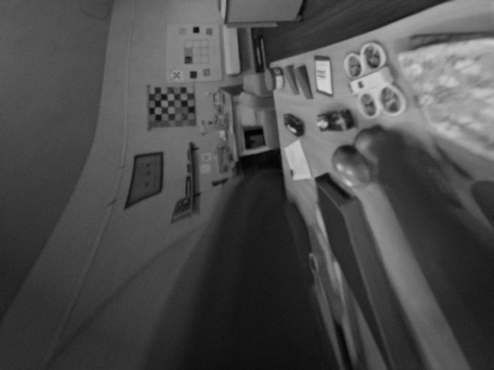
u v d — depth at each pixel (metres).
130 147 2.123
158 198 1.983
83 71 1.954
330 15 1.502
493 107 0.151
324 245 0.385
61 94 1.623
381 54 0.288
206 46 3.102
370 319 0.281
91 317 1.718
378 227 0.284
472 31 0.175
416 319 0.263
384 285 0.283
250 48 3.330
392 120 0.261
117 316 1.659
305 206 0.502
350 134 0.352
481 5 0.170
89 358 1.583
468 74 0.160
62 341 1.684
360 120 0.331
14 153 1.376
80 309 1.717
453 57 0.170
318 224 0.413
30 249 1.671
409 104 0.237
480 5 0.170
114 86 2.410
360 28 1.176
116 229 1.841
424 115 0.189
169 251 1.850
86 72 2.012
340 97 0.402
